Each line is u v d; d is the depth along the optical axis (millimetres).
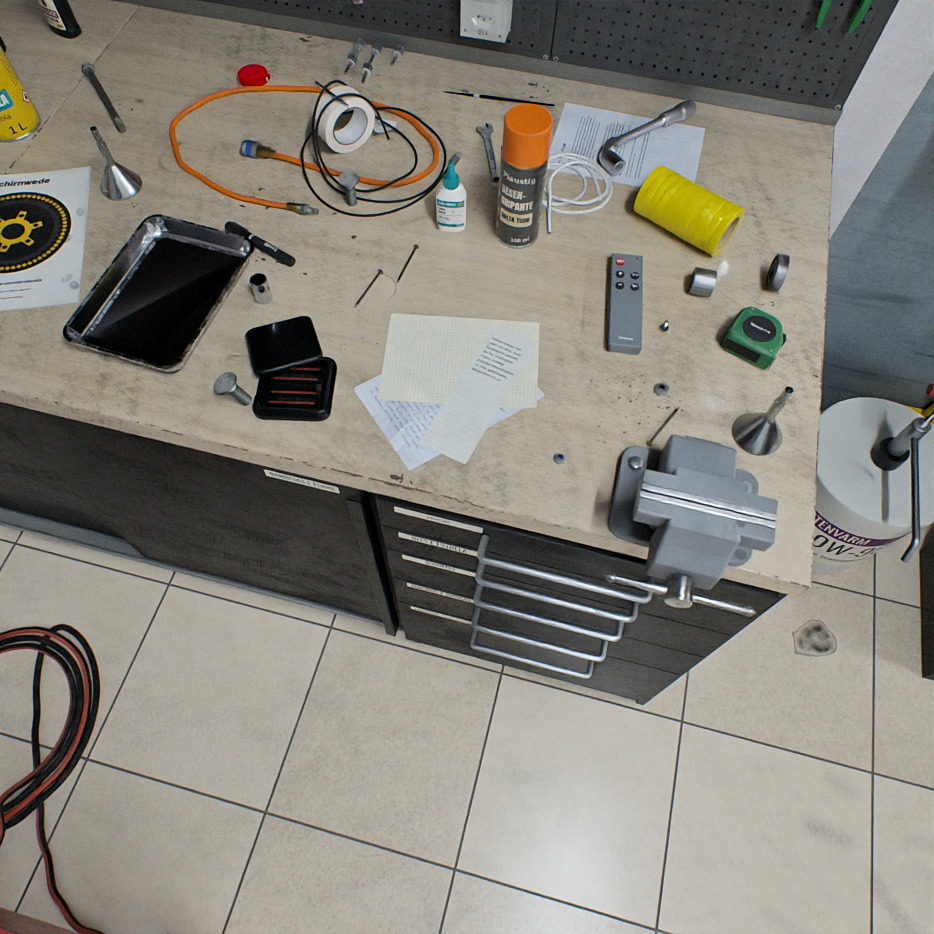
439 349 1029
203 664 1699
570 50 1249
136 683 1678
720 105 1270
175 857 1519
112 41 1341
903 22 1106
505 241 1112
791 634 1743
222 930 1462
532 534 954
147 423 972
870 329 1651
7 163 1194
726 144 1228
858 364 1756
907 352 1682
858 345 1702
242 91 1273
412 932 1463
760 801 1577
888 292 1549
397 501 974
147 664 1698
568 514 917
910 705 1671
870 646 1731
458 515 965
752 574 889
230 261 1099
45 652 1684
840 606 1775
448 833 1544
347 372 1012
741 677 1696
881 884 1509
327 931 1463
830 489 1516
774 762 1613
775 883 1508
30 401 1001
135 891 1491
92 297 1035
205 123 1241
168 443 1058
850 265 1514
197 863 1515
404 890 1496
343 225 1137
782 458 956
